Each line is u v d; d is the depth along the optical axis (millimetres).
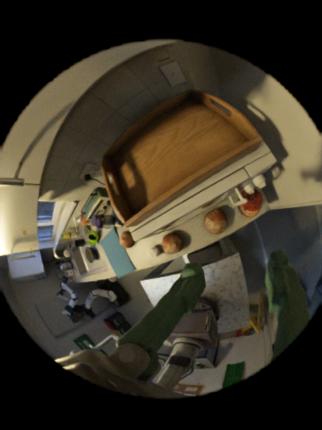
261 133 255
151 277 599
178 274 494
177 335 273
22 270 396
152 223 284
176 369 94
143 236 297
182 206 251
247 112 230
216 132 195
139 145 284
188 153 228
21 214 105
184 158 233
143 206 280
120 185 313
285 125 98
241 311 349
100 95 161
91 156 408
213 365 464
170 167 248
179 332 288
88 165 438
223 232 442
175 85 213
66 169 368
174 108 232
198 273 87
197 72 142
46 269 1314
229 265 398
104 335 1474
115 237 694
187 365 110
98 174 550
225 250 1086
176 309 58
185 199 248
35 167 78
